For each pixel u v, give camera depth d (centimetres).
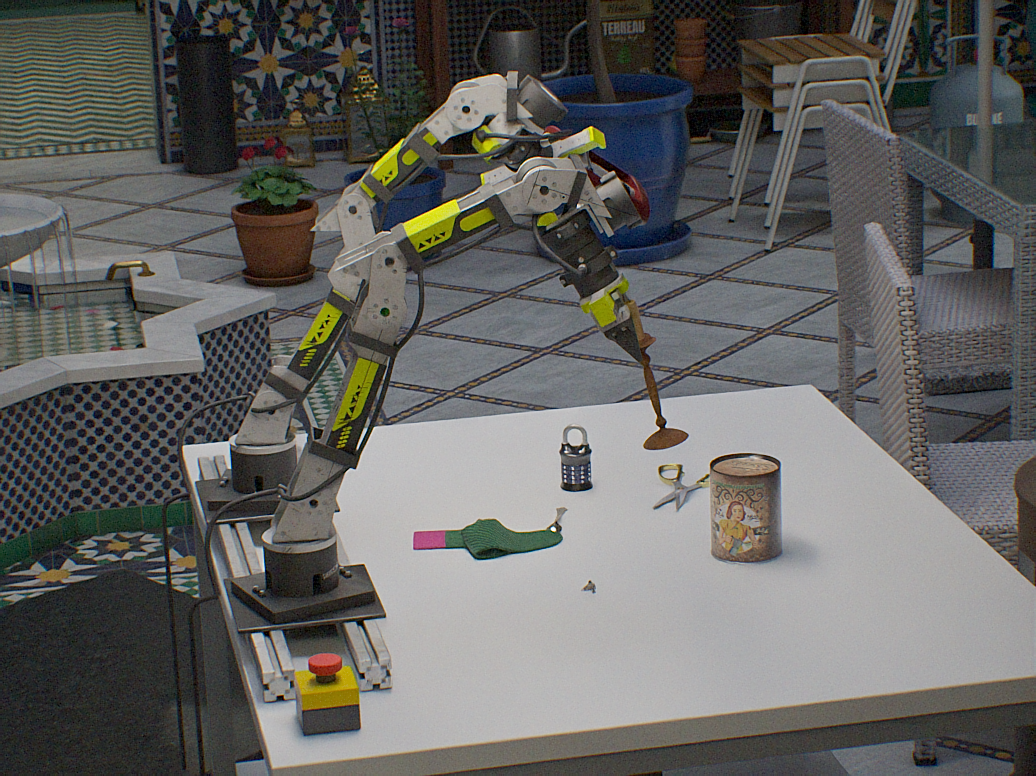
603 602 350.8
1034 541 383.4
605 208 331.0
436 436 421.5
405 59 1015.6
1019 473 393.9
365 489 398.2
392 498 393.8
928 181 623.4
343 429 335.4
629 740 313.8
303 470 336.7
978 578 353.8
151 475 613.4
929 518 376.6
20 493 596.7
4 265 635.0
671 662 330.6
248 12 999.9
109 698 516.4
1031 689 322.7
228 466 411.2
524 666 331.2
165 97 1002.8
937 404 684.7
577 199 330.1
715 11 1032.8
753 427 419.6
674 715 315.3
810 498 386.7
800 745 319.6
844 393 633.2
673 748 316.3
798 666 327.8
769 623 341.5
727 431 418.2
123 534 614.2
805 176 946.2
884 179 580.0
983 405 682.4
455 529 379.9
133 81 1182.7
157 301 666.3
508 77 366.2
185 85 981.2
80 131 1077.3
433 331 770.1
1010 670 324.1
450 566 365.8
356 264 330.0
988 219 586.3
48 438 601.8
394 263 330.1
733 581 356.2
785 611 345.2
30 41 1300.2
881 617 342.0
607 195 331.8
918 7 1047.3
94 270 690.7
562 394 705.8
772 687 322.0
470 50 1019.2
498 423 426.7
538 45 993.0
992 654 329.1
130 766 485.9
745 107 870.1
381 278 330.5
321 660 314.9
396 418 691.4
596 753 313.4
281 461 378.2
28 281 690.6
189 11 995.8
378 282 330.6
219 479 390.7
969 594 348.4
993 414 674.9
